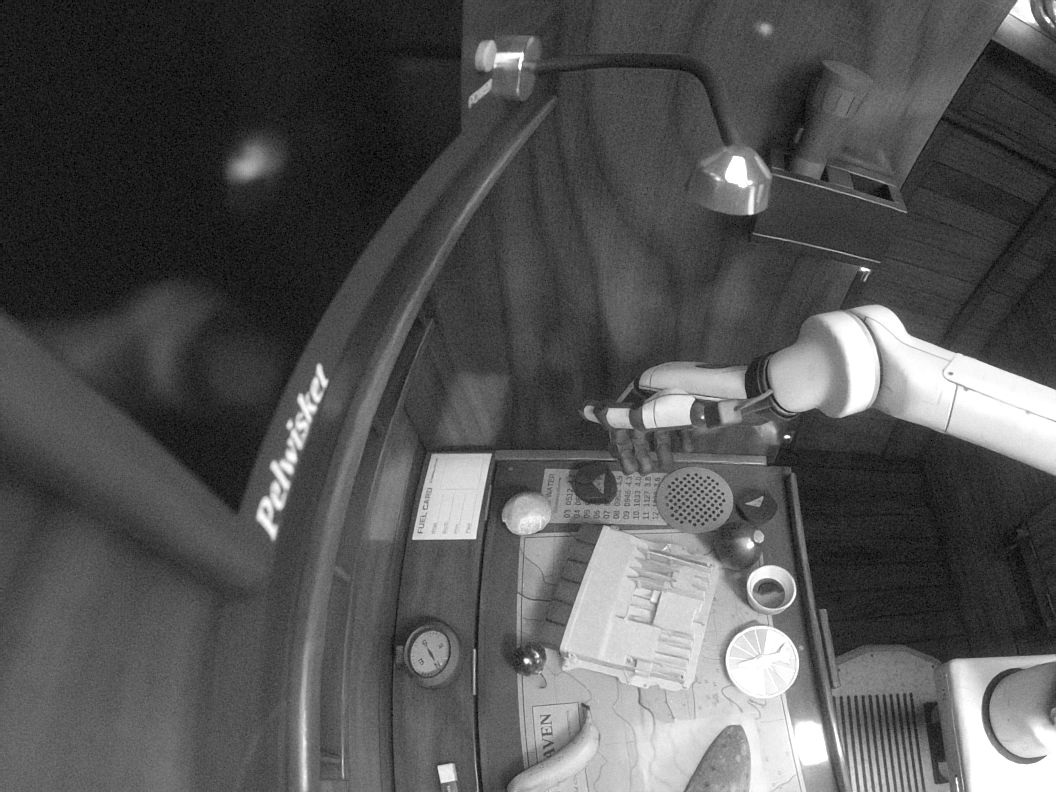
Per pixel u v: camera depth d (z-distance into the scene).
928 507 2.151
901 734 1.389
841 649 1.688
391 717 0.399
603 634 0.568
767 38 0.273
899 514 2.059
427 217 0.140
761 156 0.380
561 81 0.234
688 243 0.444
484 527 0.561
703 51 0.265
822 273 0.539
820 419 1.864
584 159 0.312
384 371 0.132
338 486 0.108
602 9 0.194
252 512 0.054
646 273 0.458
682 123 0.321
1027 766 0.791
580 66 0.182
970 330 1.720
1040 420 0.356
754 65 0.293
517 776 0.451
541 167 0.297
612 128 0.297
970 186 1.171
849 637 1.720
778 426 0.793
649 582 0.632
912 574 1.965
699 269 0.480
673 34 0.241
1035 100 0.947
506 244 0.348
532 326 0.453
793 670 0.713
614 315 0.492
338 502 0.108
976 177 1.147
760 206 0.240
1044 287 1.524
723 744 0.583
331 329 0.078
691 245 0.448
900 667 1.481
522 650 0.502
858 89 0.301
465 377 0.466
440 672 0.436
